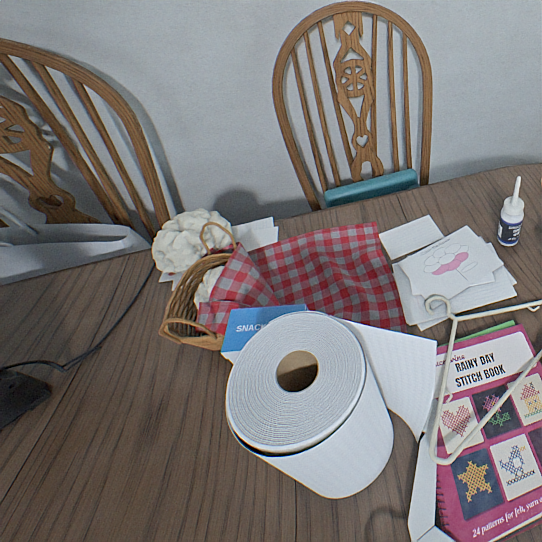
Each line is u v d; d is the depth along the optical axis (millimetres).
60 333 549
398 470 469
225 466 445
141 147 832
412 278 734
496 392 559
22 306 577
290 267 718
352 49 1125
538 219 918
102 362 522
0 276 692
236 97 1023
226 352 421
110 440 456
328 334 367
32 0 703
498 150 1669
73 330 553
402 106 1324
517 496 442
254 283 581
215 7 868
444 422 511
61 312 573
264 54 1000
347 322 392
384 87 1250
